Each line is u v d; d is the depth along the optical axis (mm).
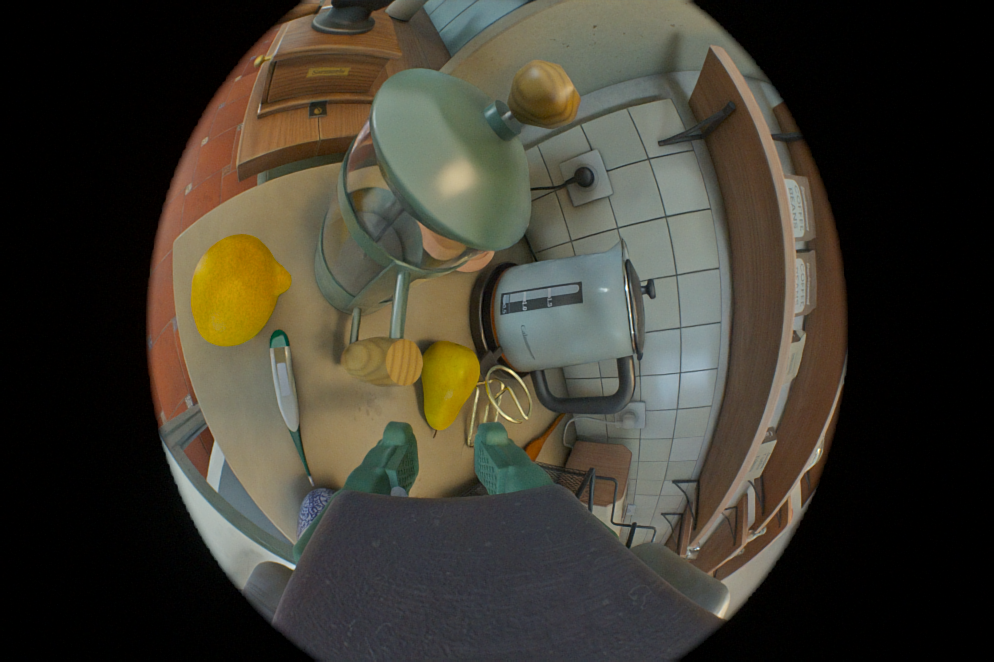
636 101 228
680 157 222
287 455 116
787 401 161
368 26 73
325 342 167
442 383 211
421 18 229
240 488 223
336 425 164
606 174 314
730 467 197
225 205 66
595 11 65
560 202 394
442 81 56
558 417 507
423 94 52
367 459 80
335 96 137
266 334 119
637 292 206
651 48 99
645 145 252
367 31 80
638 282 219
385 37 104
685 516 408
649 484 512
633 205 316
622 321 209
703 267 274
